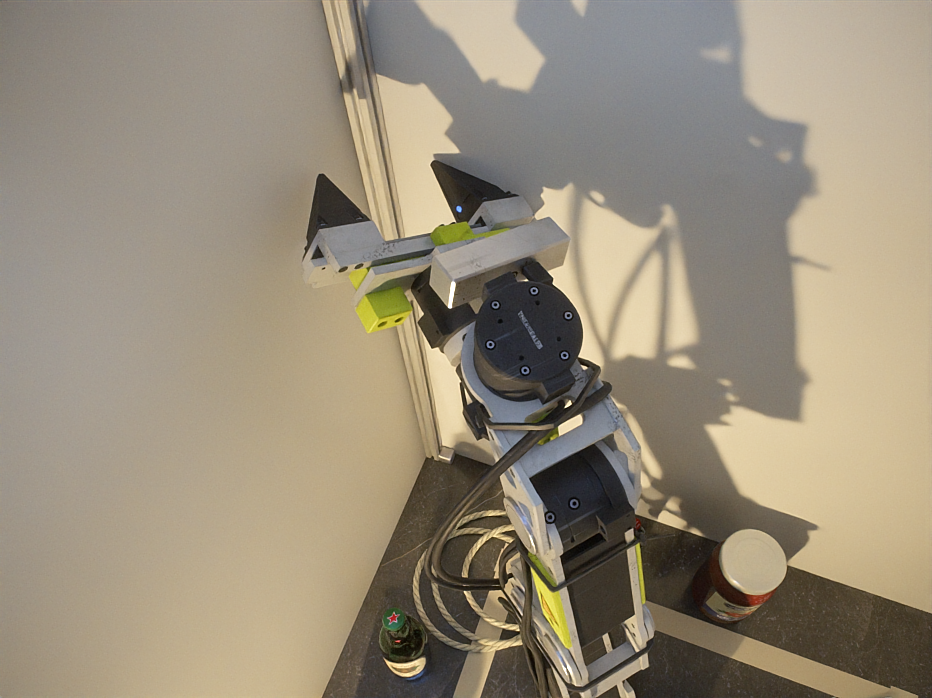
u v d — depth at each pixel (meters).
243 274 0.518
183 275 0.454
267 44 0.467
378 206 0.686
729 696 0.985
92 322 0.393
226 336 0.520
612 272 0.670
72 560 0.433
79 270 0.374
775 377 0.711
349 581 0.969
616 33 0.474
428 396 1.009
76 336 0.385
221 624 0.645
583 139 0.555
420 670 0.967
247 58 0.452
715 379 0.750
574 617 0.572
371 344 0.794
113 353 0.415
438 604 1.048
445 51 0.534
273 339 0.586
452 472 1.152
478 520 1.113
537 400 0.480
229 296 0.509
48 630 0.431
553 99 0.535
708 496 0.973
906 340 0.608
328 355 0.696
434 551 0.540
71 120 0.343
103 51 0.349
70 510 0.419
